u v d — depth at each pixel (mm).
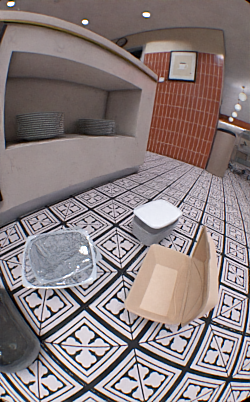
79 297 285
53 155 509
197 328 216
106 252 432
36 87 497
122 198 753
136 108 818
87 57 370
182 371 117
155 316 239
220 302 274
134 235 519
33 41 181
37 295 258
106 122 727
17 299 227
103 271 368
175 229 574
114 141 767
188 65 1248
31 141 482
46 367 104
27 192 474
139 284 309
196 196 911
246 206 905
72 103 729
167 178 1148
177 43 1115
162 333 217
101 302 284
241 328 176
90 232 502
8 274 277
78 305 266
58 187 596
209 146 1634
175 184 1051
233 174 2110
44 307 236
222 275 362
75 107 762
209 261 203
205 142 1649
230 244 502
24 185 452
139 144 991
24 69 320
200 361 130
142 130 944
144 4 499
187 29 852
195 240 520
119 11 700
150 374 122
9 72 294
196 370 110
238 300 264
